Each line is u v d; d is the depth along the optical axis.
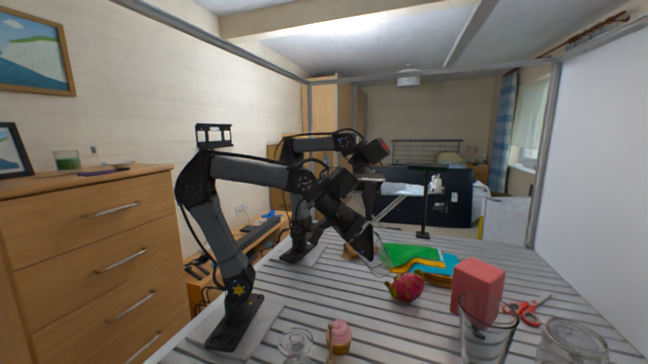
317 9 1.774
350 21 1.774
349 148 0.760
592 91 0.714
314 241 0.587
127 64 1.395
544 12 2.075
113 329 1.002
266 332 0.602
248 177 0.543
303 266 0.892
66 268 0.850
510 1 1.883
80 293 0.892
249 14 1.957
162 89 1.604
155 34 1.543
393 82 5.027
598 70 0.695
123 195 1.016
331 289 0.768
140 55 1.461
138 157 1.477
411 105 5.284
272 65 0.885
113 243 0.988
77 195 0.870
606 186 0.646
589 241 0.695
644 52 0.560
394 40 2.659
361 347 0.561
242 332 0.582
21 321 0.766
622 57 0.618
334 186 0.568
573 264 0.755
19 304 0.761
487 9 0.513
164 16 0.495
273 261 0.940
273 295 0.745
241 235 2.161
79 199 0.876
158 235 1.173
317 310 0.679
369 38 2.587
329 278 0.827
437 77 4.620
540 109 3.165
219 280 1.616
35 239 0.774
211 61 1.998
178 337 0.601
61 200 0.830
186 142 1.801
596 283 0.663
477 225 3.429
